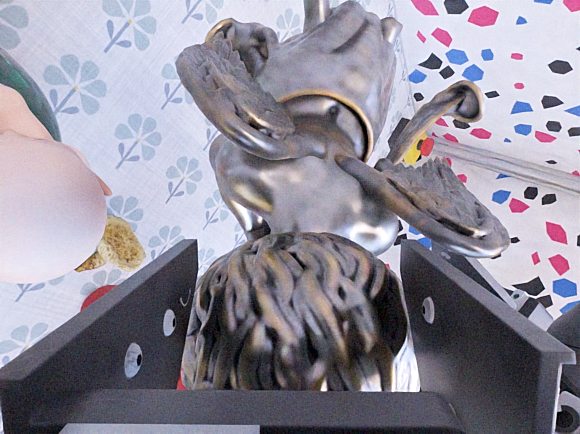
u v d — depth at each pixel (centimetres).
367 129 20.8
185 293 11.2
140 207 44.2
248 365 9.9
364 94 20.2
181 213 49.1
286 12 49.9
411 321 11.2
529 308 24.9
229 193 16.1
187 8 39.6
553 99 66.5
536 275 77.2
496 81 69.9
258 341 10.0
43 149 16.4
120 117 38.6
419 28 69.2
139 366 7.6
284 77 19.8
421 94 84.5
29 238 15.3
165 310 9.5
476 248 13.1
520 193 84.9
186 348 11.9
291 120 17.0
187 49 13.7
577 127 68.8
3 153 15.5
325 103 20.3
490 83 71.1
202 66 12.7
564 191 81.2
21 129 22.2
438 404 5.0
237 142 11.2
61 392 5.3
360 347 10.2
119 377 7.1
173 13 38.7
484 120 80.6
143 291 8.1
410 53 75.7
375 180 16.2
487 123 80.8
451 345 8.3
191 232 51.6
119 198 41.8
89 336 6.0
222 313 10.8
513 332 5.9
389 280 12.1
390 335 10.9
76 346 5.7
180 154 45.6
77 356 5.7
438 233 13.5
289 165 15.7
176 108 43.0
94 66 35.0
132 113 39.3
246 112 11.3
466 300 7.5
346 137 20.5
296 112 20.1
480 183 89.2
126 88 37.9
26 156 15.7
